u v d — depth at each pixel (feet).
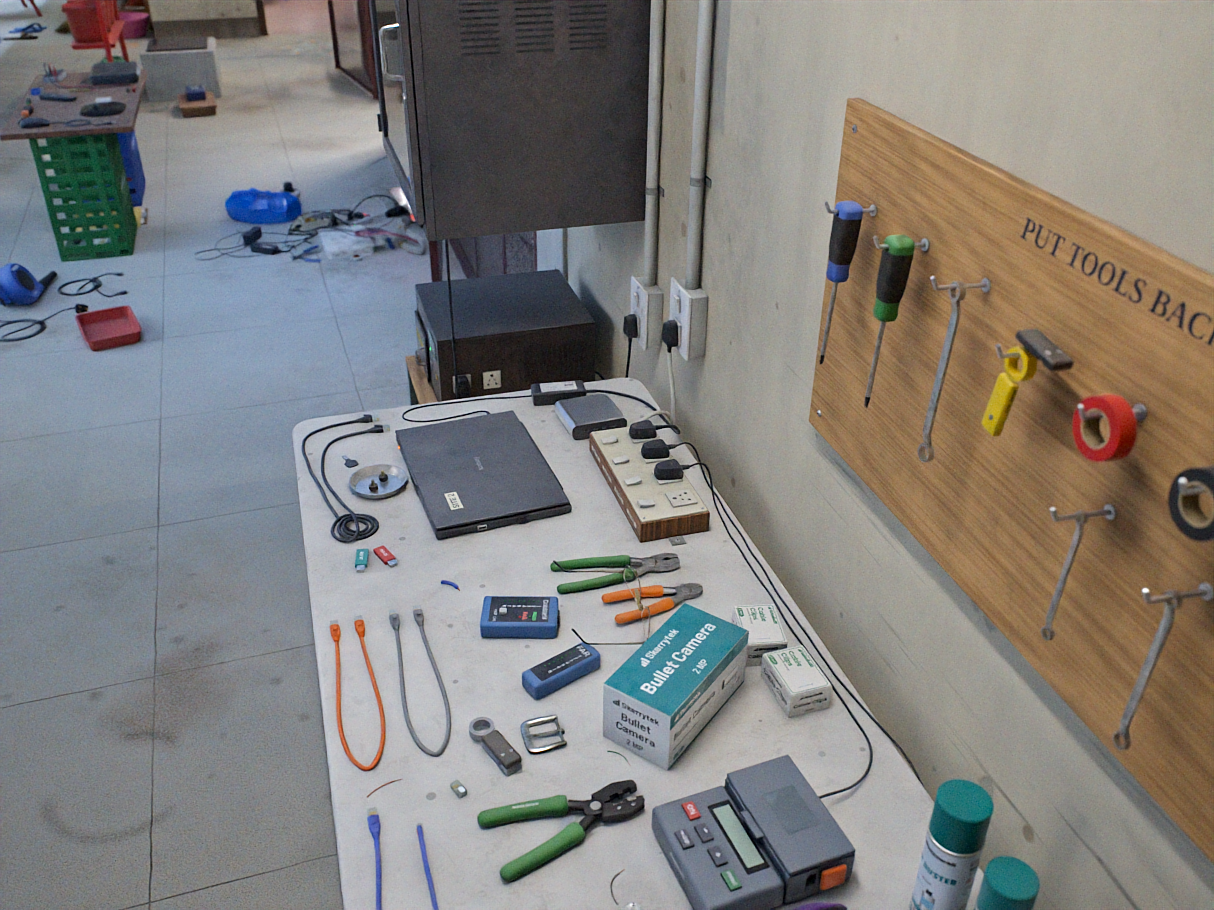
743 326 5.975
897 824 4.252
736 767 4.492
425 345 8.639
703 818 4.099
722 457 6.584
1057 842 3.885
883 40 4.221
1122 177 3.124
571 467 6.449
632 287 7.405
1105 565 3.338
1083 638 3.488
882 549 4.819
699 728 4.625
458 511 5.898
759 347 5.806
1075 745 3.706
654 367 7.625
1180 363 2.934
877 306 4.109
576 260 9.297
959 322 3.895
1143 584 3.191
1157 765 3.244
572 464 6.478
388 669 4.971
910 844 4.173
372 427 6.769
